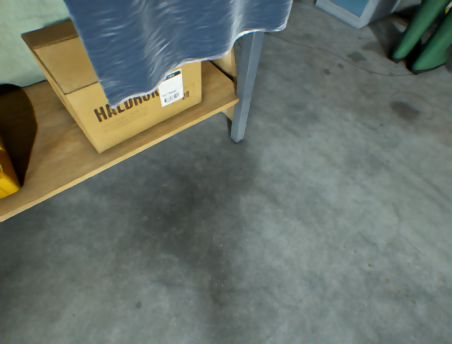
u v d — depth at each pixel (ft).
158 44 1.336
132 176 3.115
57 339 2.189
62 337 2.199
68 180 2.155
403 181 3.365
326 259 2.730
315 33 5.268
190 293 2.458
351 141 3.688
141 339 2.230
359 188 3.255
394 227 2.991
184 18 1.345
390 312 2.490
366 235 2.912
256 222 2.906
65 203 2.863
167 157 3.305
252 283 2.547
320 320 2.409
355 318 2.439
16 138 2.352
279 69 4.500
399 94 4.365
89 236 2.683
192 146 3.430
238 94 2.833
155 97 2.298
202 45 1.500
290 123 3.795
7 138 2.345
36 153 2.279
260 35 2.240
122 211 2.862
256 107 3.928
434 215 3.118
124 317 2.310
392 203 3.169
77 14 1.017
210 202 3.001
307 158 3.459
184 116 2.652
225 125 3.679
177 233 2.771
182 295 2.443
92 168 2.236
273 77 4.364
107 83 1.285
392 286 2.625
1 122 2.441
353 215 3.040
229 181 3.175
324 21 5.575
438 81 4.652
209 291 2.480
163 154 3.326
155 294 2.431
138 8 1.120
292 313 2.425
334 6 5.607
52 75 1.773
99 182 3.038
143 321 2.304
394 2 5.683
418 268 2.747
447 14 3.983
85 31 1.072
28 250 2.564
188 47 1.493
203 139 3.509
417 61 4.578
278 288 2.539
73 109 1.854
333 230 2.917
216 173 3.225
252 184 3.175
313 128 3.774
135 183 3.066
